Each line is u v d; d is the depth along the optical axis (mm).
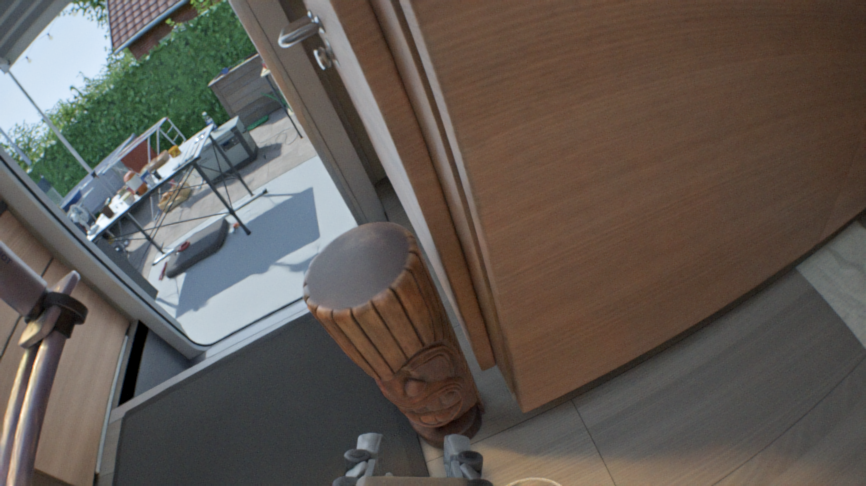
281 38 266
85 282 736
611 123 133
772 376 293
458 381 321
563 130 133
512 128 129
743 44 106
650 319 261
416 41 108
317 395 502
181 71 4384
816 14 87
